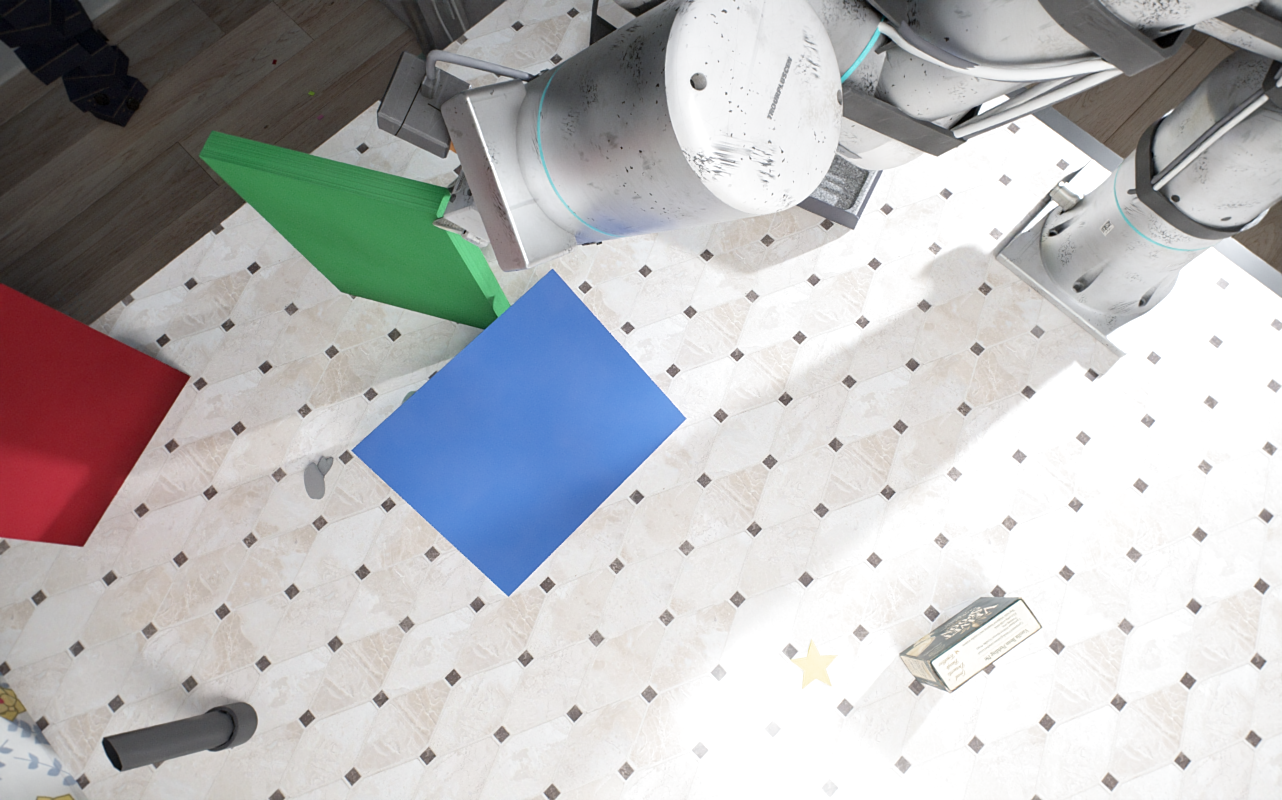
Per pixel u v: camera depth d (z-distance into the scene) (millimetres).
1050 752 717
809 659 744
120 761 587
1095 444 798
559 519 755
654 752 723
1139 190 681
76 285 1691
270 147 609
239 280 872
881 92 382
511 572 743
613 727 730
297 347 847
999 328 837
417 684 745
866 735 724
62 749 735
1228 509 777
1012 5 307
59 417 702
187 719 660
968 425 807
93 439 748
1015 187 886
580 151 338
